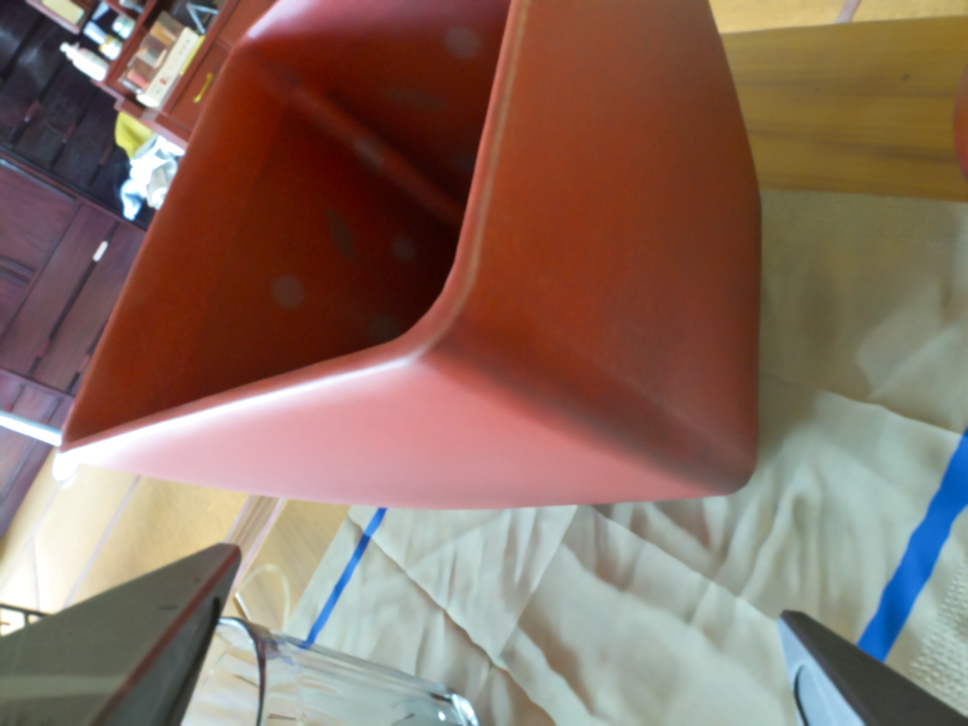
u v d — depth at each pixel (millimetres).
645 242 164
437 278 347
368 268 326
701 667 233
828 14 1278
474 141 322
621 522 276
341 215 325
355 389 130
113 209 3418
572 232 136
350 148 337
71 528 2980
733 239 235
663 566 257
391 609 346
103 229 3423
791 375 254
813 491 231
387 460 187
